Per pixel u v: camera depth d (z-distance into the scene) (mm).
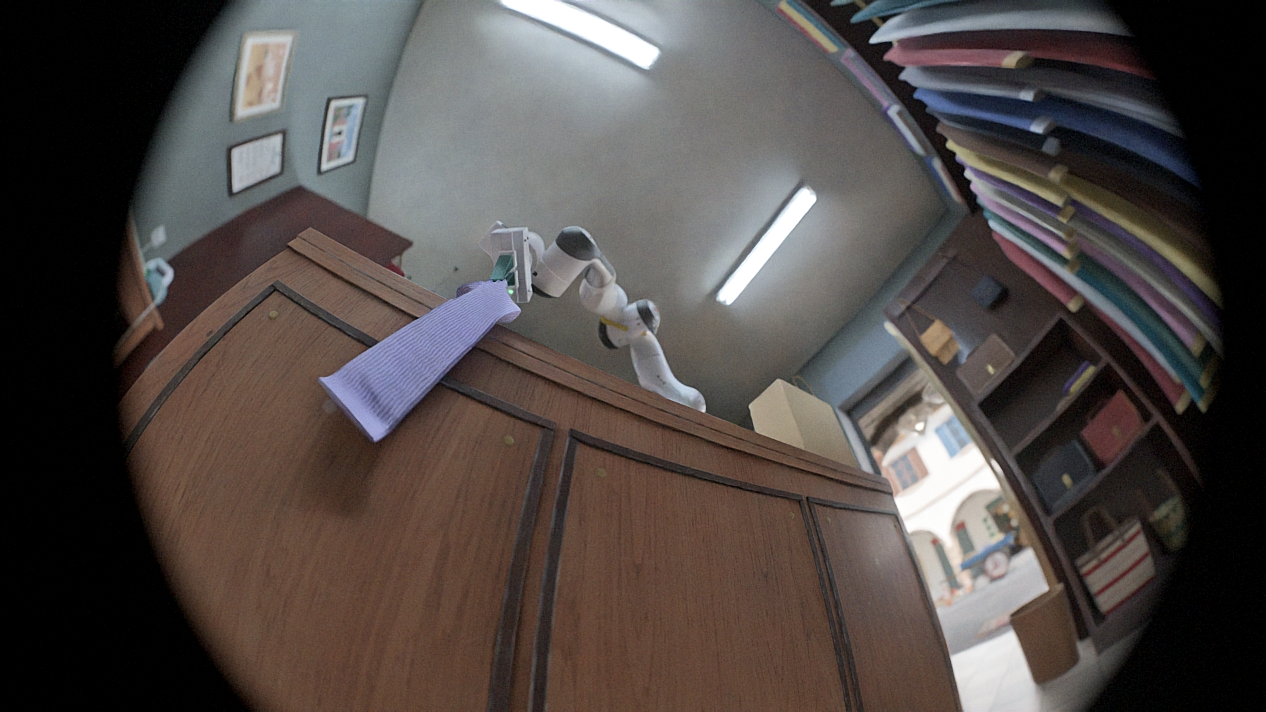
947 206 2220
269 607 61
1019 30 251
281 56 471
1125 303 373
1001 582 2862
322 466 152
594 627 198
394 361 245
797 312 2989
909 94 986
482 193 2175
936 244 2317
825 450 738
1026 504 738
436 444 233
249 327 149
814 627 287
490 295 402
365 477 174
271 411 139
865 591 371
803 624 285
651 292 2814
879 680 245
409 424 228
